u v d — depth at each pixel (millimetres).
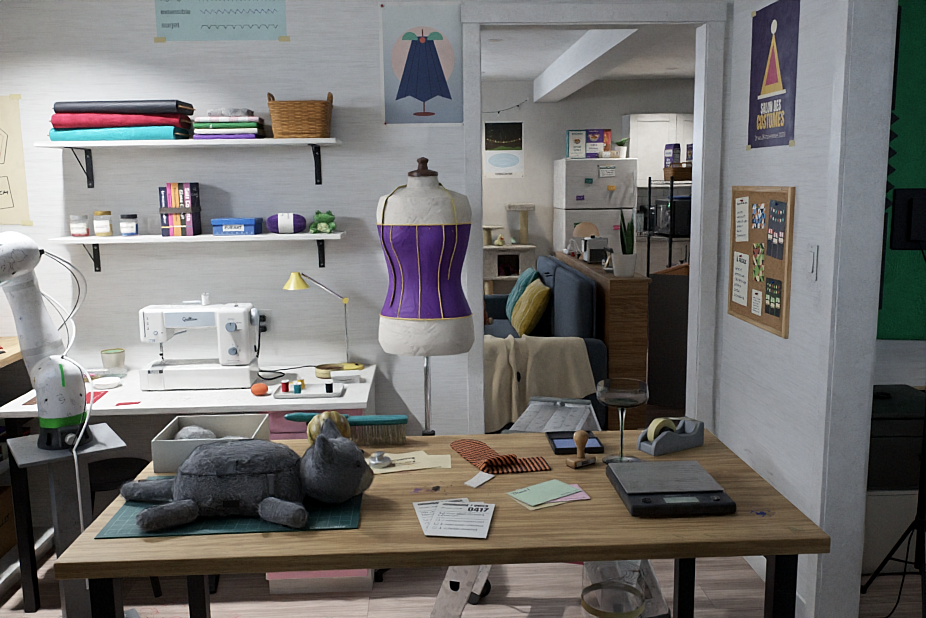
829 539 1388
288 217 3219
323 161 3320
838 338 2540
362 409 2904
